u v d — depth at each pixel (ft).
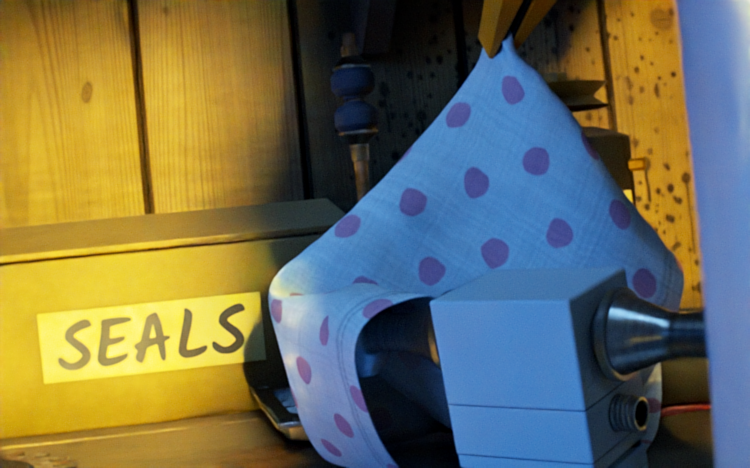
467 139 1.638
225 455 1.935
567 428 1.268
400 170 1.660
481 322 1.303
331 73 3.476
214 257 2.378
